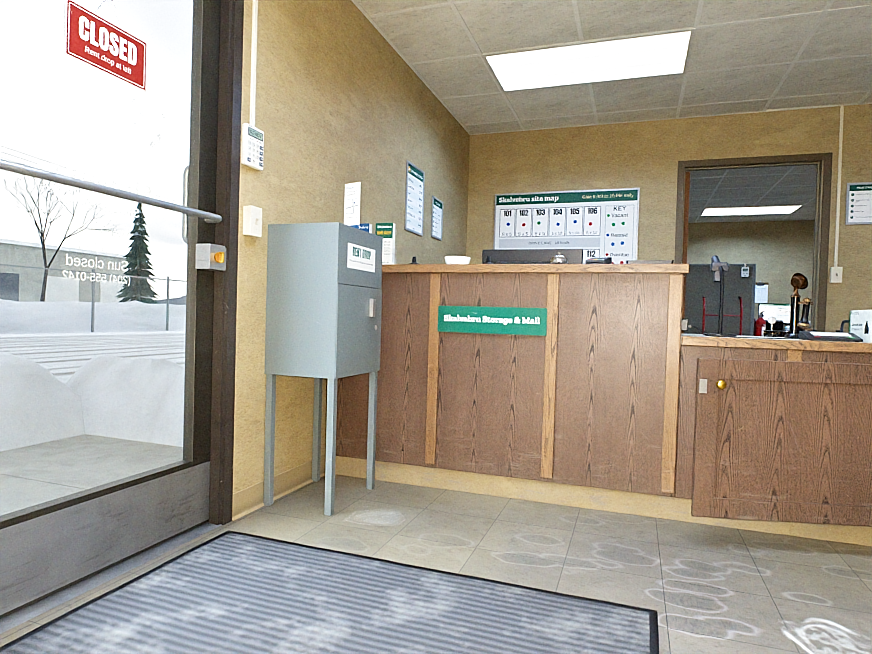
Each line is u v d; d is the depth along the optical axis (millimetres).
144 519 1861
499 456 2563
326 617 1501
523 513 2372
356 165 3075
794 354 2165
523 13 3040
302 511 2318
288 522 2192
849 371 1980
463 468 2620
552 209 4846
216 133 2117
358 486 2677
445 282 2640
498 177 5012
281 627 1447
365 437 2785
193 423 2058
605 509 2431
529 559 1919
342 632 1433
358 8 3031
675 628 1509
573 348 2450
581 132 4773
